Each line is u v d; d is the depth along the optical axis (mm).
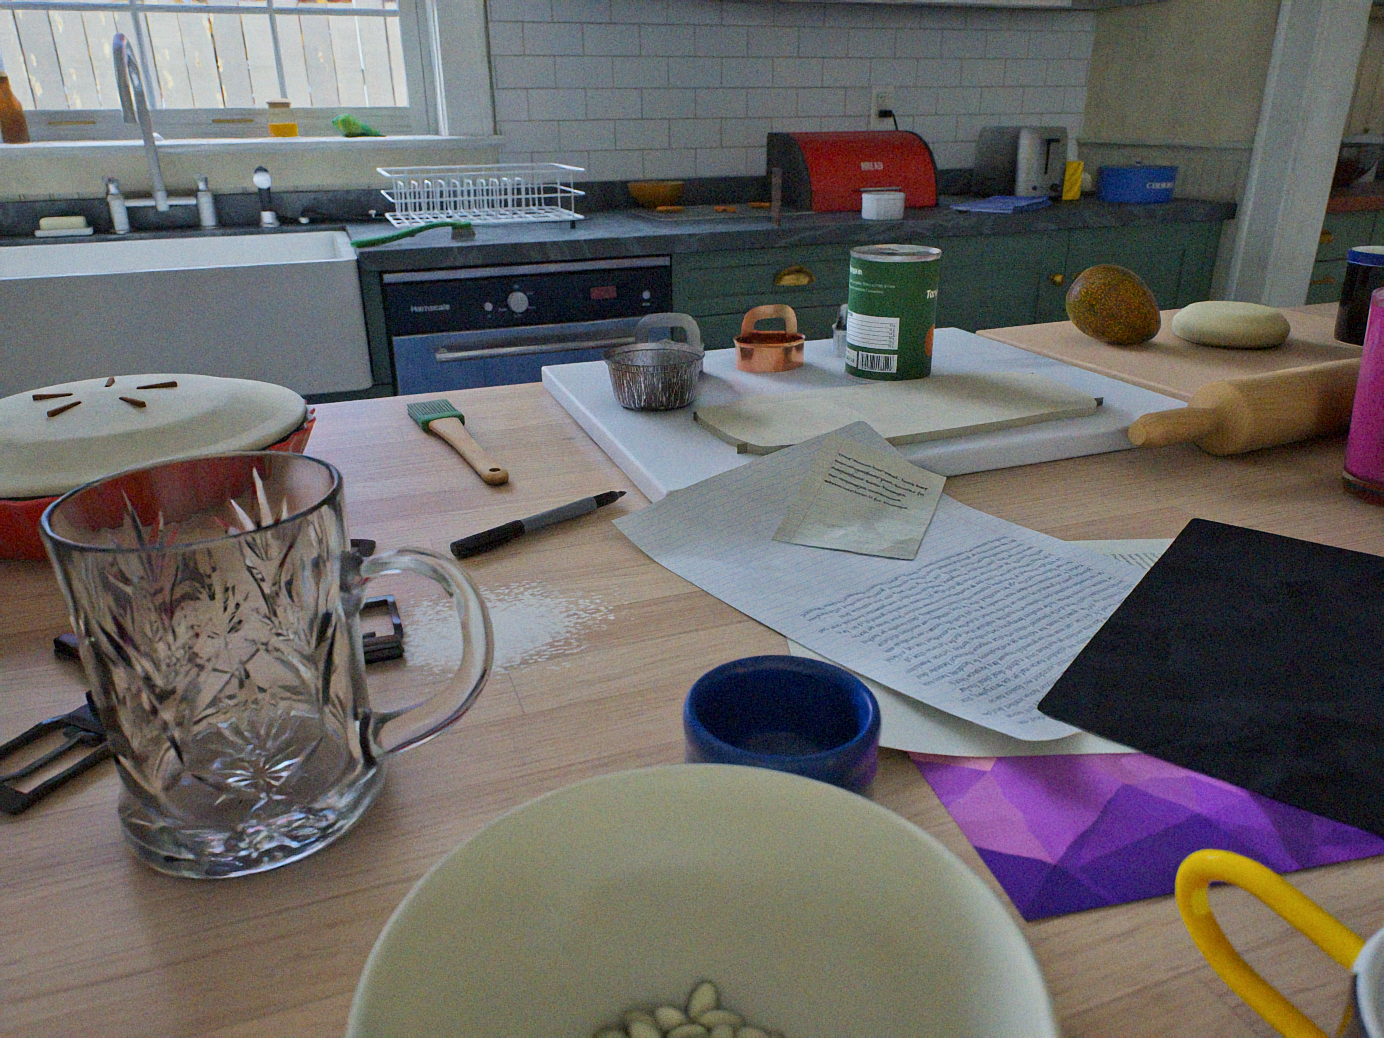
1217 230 2648
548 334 2095
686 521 609
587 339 2076
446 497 675
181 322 1807
